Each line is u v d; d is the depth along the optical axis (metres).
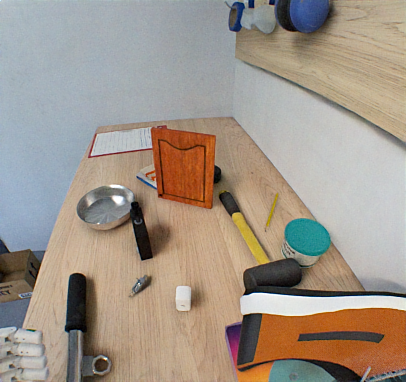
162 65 1.007
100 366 0.300
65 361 0.298
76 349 0.294
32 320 0.345
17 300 1.179
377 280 0.383
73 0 0.761
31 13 0.749
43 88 0.938
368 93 0.341
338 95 0.416
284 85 0.672
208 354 0.328
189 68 1.038
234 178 0.732
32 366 0.212
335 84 0.418
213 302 0.407
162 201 0.638
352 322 0.264
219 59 1.037
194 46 0.982
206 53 1.010
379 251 0.381
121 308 0.388
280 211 0.611
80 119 1.069
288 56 0.566
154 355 0.323
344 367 0.244
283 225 0.569
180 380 0.293
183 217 0.589
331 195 0.523
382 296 0.263
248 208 0.620
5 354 0.201
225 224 0.571
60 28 0.811
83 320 0.339
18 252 1.266
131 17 0.856
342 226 0.490
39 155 1.122
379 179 0.376
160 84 1.057
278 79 0.700
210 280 0.445
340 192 0.490
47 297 0.387
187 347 0.337
